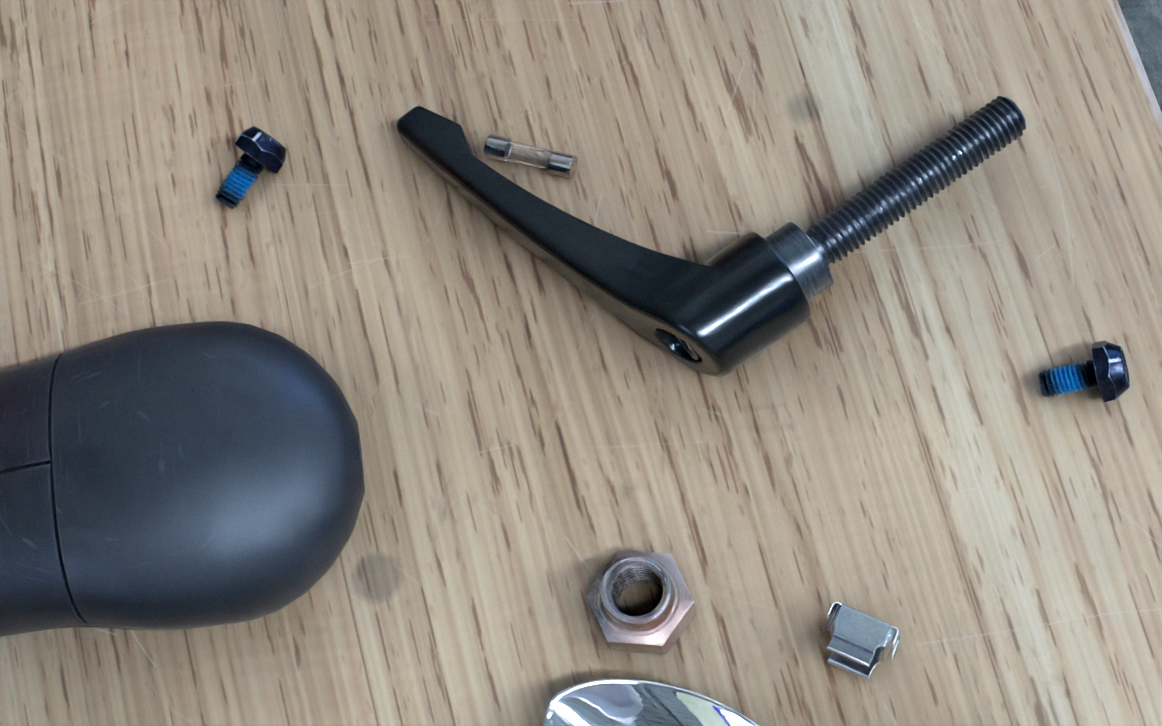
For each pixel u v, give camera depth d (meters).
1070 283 0.463
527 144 0.477
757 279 0.440
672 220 0.469
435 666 0.434
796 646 0.435
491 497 0.447
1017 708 0.429
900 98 0.479
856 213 0.452
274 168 0.468
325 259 0.467
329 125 0.479
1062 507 0.445
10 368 0.429
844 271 0.464
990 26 0.486
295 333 0.461
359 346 0.460
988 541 0.442
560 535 0.444
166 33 0.489
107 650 0.436
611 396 0.455
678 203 0.471
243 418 0.417
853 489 0.447
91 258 0.468
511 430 0.452
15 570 0.411
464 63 0.484
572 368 0.457
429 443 0.451
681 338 0.440
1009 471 0.447
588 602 0.439
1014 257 0.465
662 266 0.445
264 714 0.431
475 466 0.449
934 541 0.442
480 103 0.480
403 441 0.452
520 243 0.463
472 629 0.437
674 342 0.452
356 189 0.473
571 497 0.447
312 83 0.483
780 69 0.482
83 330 0.462
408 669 0.434
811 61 0.483
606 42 0.486
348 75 0.484
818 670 0.433
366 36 0.487
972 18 0.486
